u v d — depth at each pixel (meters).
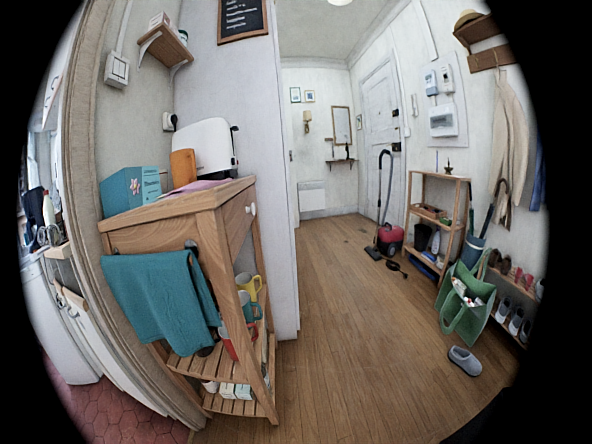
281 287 0.763
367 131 2.232
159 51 0.320
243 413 0.404
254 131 0.589
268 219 0.678
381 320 0.828
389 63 1.277
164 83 0.435
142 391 0.272
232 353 0.347
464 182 0.694
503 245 0.310
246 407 0.420
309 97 2.433
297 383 0.609
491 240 0.432
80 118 0.106
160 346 0.313
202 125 0.406
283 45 1.821
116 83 0.190
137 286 0.196
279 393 0.569
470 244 0.575
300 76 2.340
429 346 0.515
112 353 0.216
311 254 1.794
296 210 2.544
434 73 0.701
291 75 2.330
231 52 0.493
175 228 0.212
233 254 0.276
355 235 2.061
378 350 0.655
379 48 1.339
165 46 0.297
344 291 1.171
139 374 0.226
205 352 0.359
